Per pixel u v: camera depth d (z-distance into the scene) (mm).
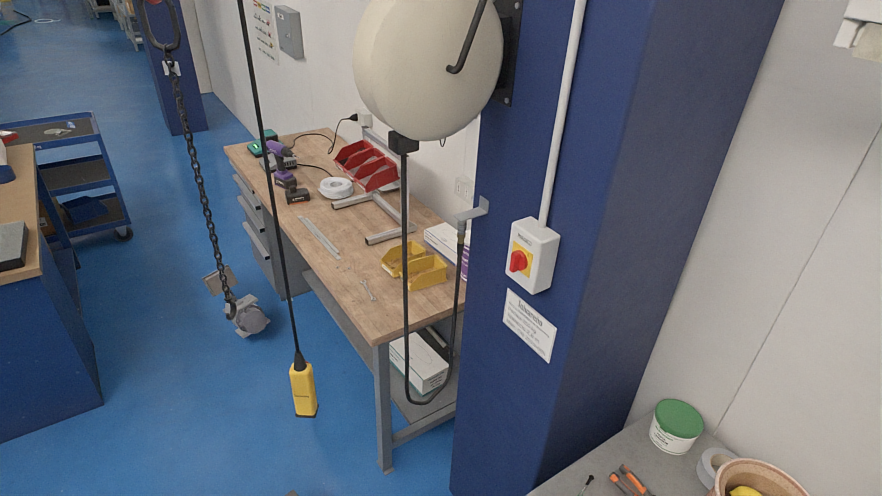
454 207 2571
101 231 4017
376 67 1016
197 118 5619
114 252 3796
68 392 2541
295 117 4254
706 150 1228
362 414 2697
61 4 11226
